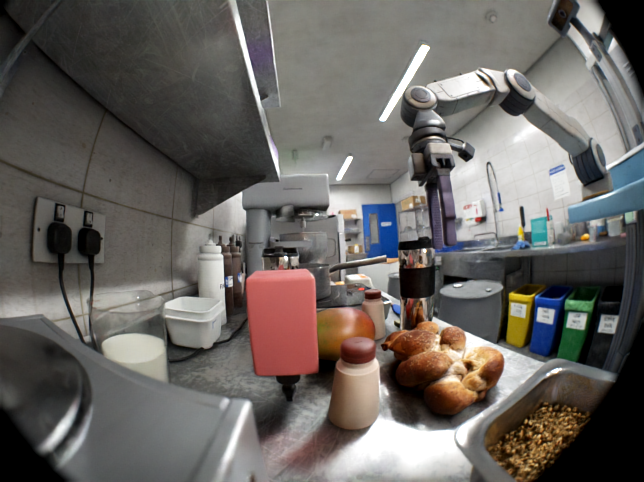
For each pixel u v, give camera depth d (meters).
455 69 1.329
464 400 0.105
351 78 1.689
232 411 0.062
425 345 0.213
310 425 0.148
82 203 0.214
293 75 1.661
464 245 2.397
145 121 0.305
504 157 1.602
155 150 0.427
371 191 5.112
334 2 0.922
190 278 0.581
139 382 0.064
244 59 0.217
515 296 1.016
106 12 0.085
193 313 0.330
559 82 0.572
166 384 0.071
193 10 0.131
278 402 0.193
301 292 0.214
